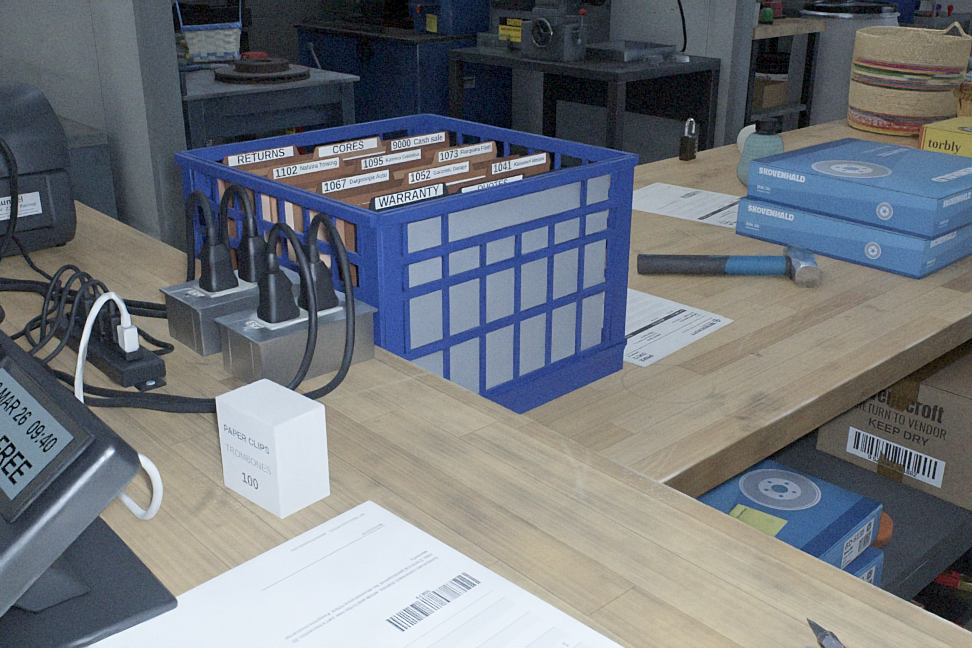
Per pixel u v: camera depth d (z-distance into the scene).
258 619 0.542
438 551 0.601
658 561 0.600
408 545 0.606
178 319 0.899
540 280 1.100
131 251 1.161
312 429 0.642
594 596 0.569
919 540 1.641
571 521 0.640
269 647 0.521
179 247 2.736
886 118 2.607
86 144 2.721
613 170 1.114
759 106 4.620
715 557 0.604
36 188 1.125
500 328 1.064
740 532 0.629
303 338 0.821
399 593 0.563
